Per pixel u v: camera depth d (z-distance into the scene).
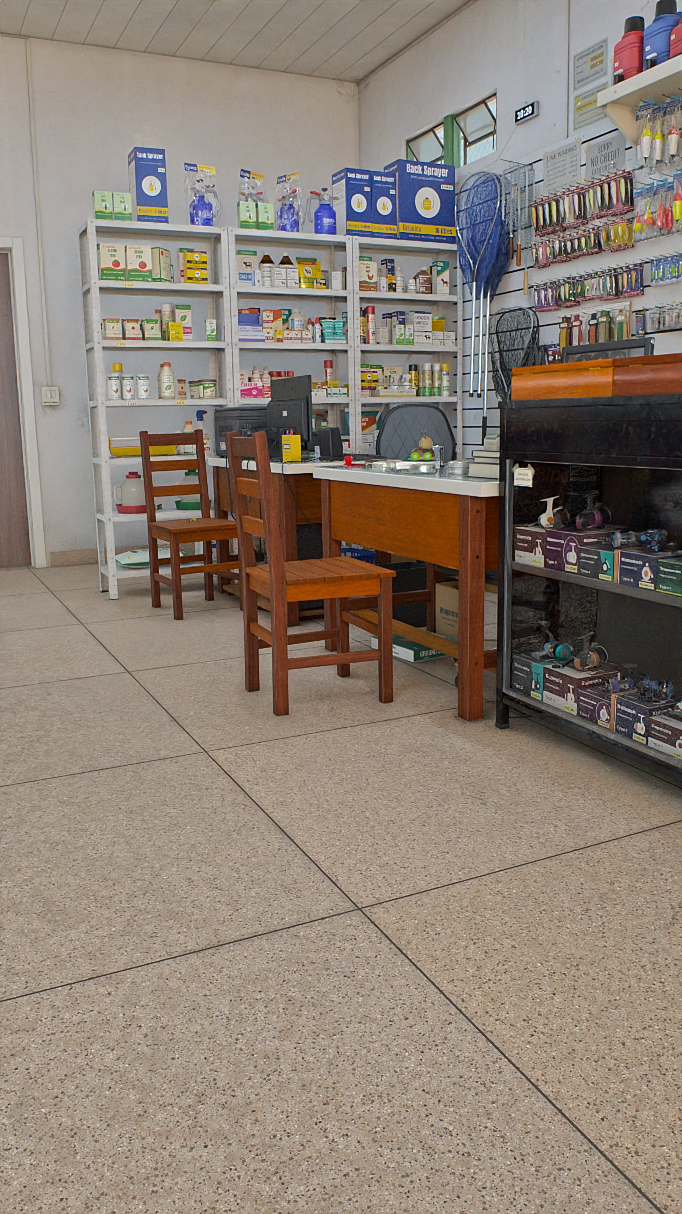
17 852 2.068
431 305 5.934
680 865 1.945
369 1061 1.366
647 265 4.315
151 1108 1.276
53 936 1.721
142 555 5.150
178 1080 1.332
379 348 5.508
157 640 4.093
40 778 2.506
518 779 2.437
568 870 1.938
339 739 2.775
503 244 5.240
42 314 6.026
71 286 6.074
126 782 2.469
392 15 5.535
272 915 1.786
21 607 4.906
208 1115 1.261
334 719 2.962
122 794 2.389
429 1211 1.095
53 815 2.265
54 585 5.568
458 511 2.867
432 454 3.302
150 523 4.697
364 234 5.377
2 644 4.073
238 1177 1.152
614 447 2.264
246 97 6.354
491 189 5.284
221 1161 1.179
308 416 4.222
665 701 2.341
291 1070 1.350
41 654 3.880
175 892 1.881
